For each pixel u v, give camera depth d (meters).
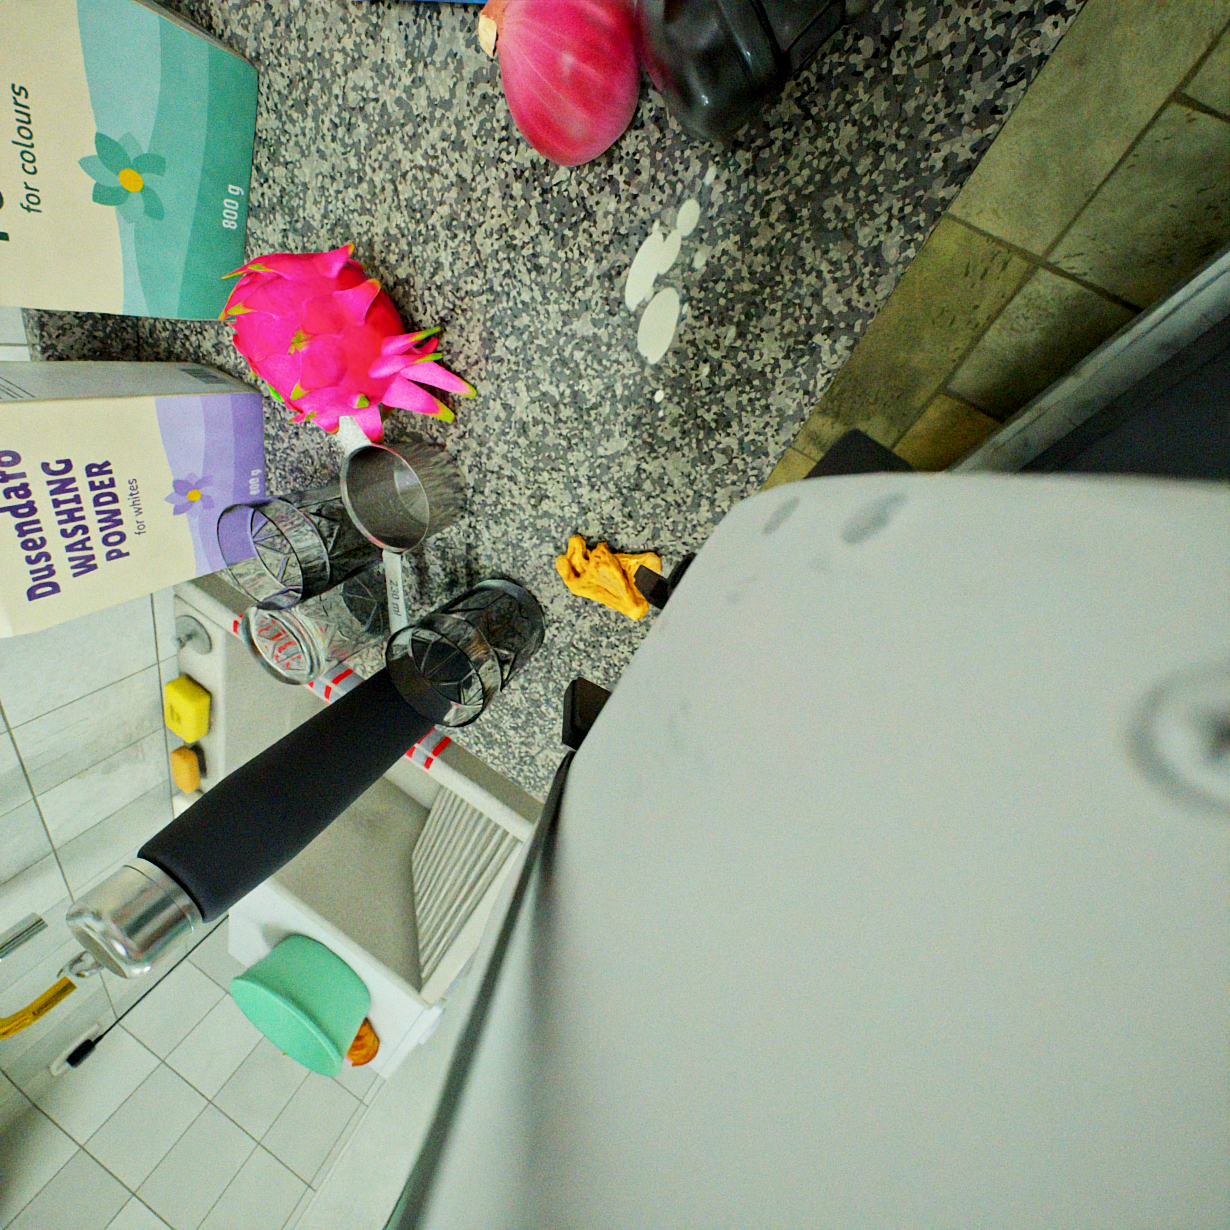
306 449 0.434
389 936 0.940
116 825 0.801
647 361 0.304
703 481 0.320
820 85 0.229
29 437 0.306
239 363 0.422
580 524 0.365
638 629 0.384
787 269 0.260
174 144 0.305
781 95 0.235
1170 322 0.733
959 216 0.876
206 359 0.434
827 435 1.086
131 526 0.381
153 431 0.365
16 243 0.276
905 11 0.211
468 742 0.515
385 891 0.993
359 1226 1.108
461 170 0.298
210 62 0.296
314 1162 1.144
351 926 0.928
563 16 0.201
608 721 0.075
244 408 0.417
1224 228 0.775
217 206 0.343
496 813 0.582
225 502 0.441
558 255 0.298
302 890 0.938
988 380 0.951
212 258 0.360
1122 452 0.733
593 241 0.288
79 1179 1.007
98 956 0.251
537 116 0.225
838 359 0.268
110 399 0.334
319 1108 1.208
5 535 0.318
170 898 0.259
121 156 0.289
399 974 0.904
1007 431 0.861
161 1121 1.100
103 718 0.667
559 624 0.410
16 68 0.241
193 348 0.434
